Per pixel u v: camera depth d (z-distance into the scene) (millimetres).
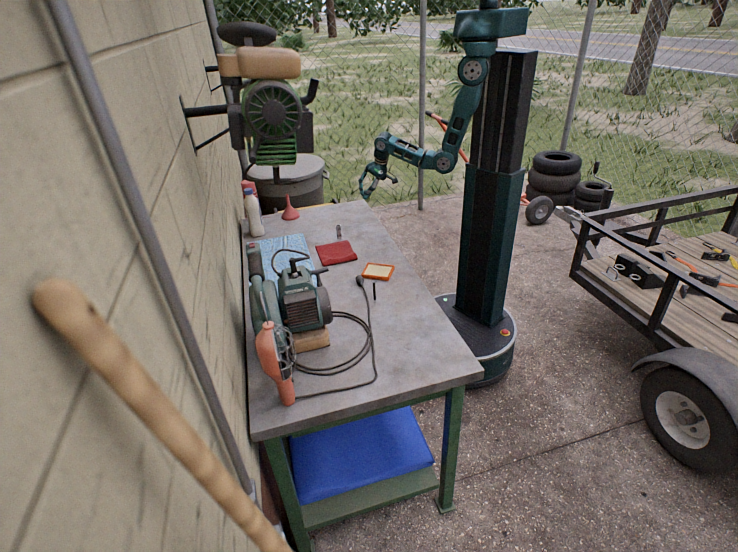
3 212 266
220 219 1343
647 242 2396
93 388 334
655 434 1774
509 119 1569
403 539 1507
